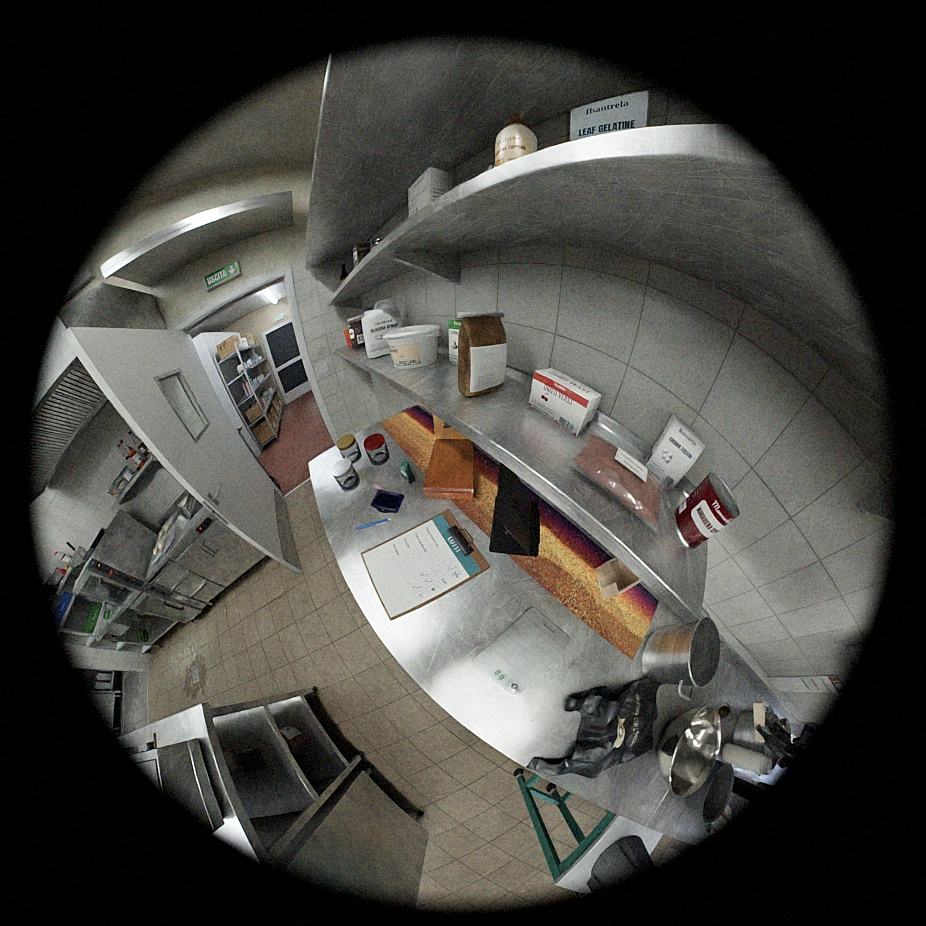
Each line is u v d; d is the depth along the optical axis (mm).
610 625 347
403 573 495
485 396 465
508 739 155
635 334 229
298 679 521
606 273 182
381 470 753
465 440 828
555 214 87
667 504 248
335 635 894
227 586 787
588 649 315
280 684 413
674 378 205
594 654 299
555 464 317
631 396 318
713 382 126
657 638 235
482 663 321
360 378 1657
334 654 784
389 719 498
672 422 212
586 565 493
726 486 128
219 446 619
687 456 204
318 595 1083
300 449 2252
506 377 555
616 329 257
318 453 2173
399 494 674
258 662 451
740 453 110
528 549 529
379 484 707
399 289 688
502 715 215
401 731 437
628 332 239
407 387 511
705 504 146
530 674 288
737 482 125
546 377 359
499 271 354
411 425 942
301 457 2136
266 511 1097
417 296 644
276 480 1858
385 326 688
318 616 964
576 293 269
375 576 481
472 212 118
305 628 860
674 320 136
